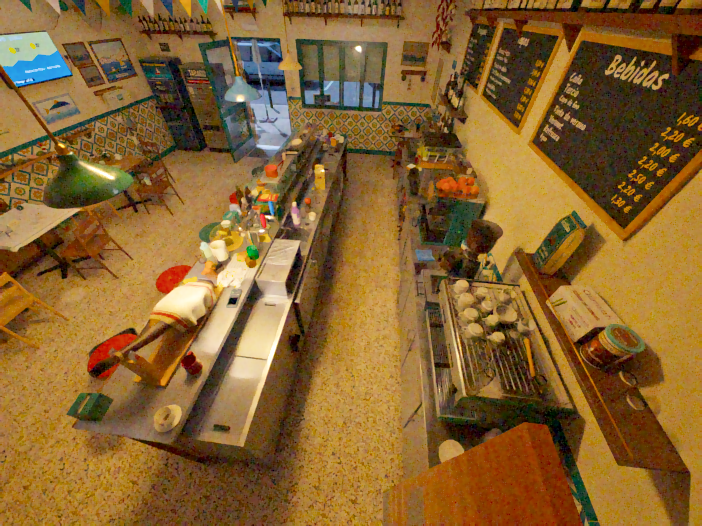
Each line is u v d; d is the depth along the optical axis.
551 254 1.217
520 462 0.426
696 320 0.763
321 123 5.921
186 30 4.970
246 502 1.852
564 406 1.120
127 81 4.894
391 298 3.199
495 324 1.368
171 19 4.806
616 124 1.078
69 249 3.046
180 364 1.498
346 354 2.671
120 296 3.122
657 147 0.908
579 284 1.208
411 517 1.056
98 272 3.388
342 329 2.877
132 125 5.094
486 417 1.272
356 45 4.879
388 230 4.171
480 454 0.559
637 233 0.963
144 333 1.333
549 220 1.455
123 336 1.950
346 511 1.832
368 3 4.431
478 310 1.473
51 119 3.790
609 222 1.063
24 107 3.480
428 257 2.423
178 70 5.264
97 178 0.959
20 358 2.547
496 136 2.209
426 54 4.821
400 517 1.258
